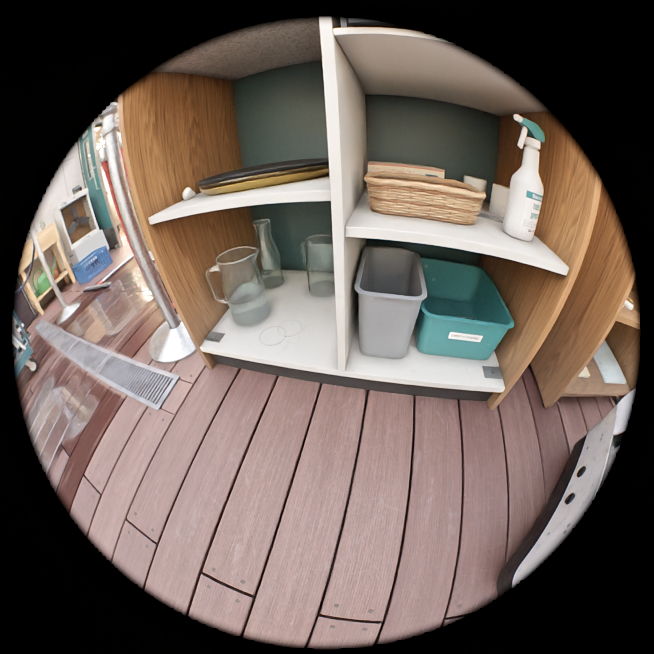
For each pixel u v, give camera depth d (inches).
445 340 22.02
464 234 13.51
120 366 30.41
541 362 22.99
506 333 21.18
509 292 20.90
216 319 29.75
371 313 20.47
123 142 10.65
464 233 13.66
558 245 11.96
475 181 19.00
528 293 17.08
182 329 33.35
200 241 24.26
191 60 9.36
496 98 10.34
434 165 23.29
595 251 12.44
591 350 13.71
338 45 6.69
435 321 20.71
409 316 19.74
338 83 8.18
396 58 8.13
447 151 21.50
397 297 18.36
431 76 10.25
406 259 25.61
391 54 7.60
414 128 20.70
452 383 21.19
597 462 8.43
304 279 36.51
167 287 21.13
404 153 23.31
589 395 17.22
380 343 22.76
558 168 9.44
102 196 70.78
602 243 11.08
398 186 14.20
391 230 13.73
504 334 19.71
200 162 20.43
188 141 17.48
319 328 28.07
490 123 16.78
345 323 19.49
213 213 25.29
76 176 57.20
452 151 21.29
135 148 11.93
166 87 10.90
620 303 9.46
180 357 30.97
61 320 43.92
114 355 32.26
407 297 18.31
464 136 19.38
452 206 14.09
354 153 15.24
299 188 14.14
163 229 18.52
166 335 32.70
